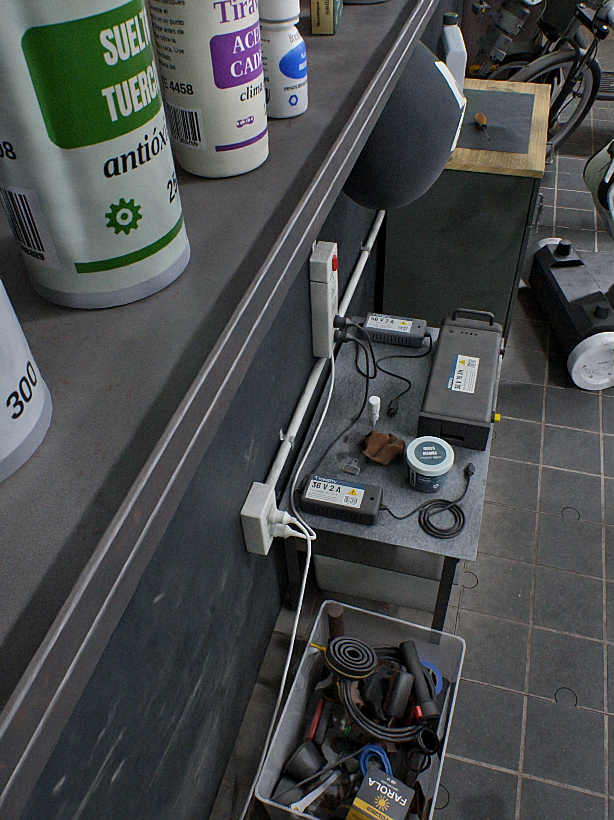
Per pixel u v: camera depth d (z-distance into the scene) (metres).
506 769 1.352
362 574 1.555
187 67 0.263
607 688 1.459
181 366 0.209
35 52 0.174
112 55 0.184
